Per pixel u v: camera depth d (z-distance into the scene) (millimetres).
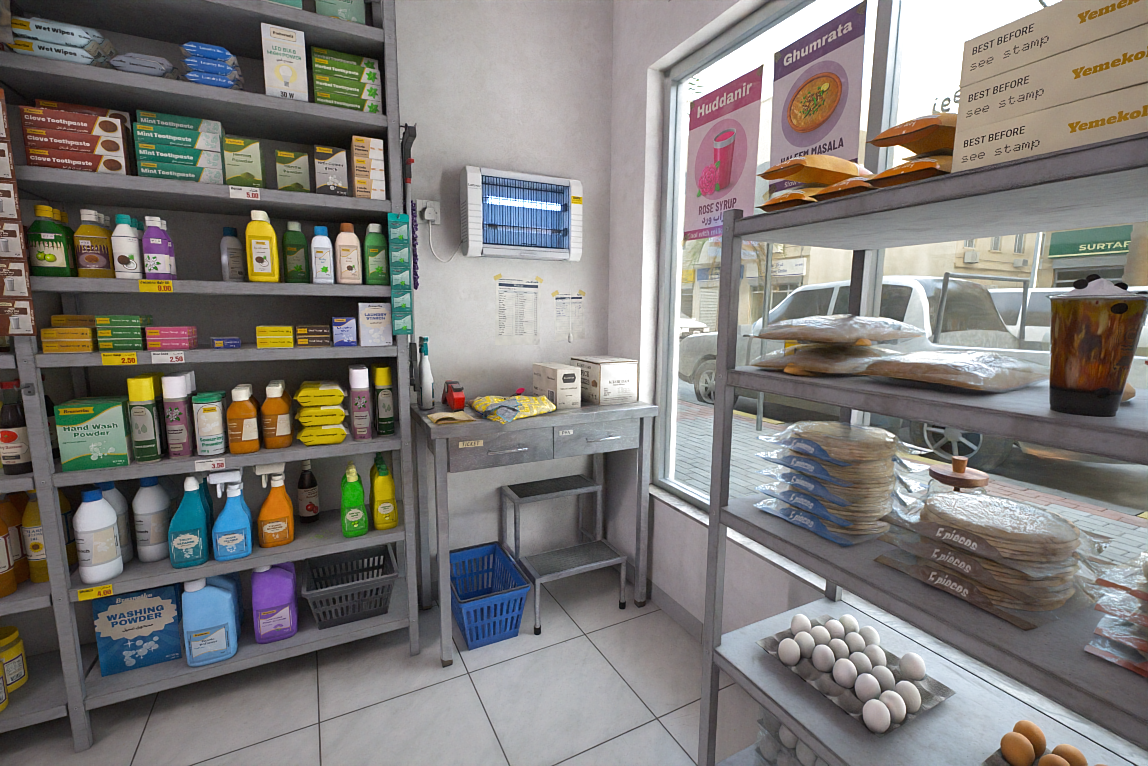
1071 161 557
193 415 1509
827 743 888
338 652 1811
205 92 1340
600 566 2007
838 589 1321
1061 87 584
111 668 1483
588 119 2172
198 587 1502
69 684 1369
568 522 2388
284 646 1615
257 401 1594
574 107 2137
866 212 764
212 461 1451
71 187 1281
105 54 1319
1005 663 639
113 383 1577
